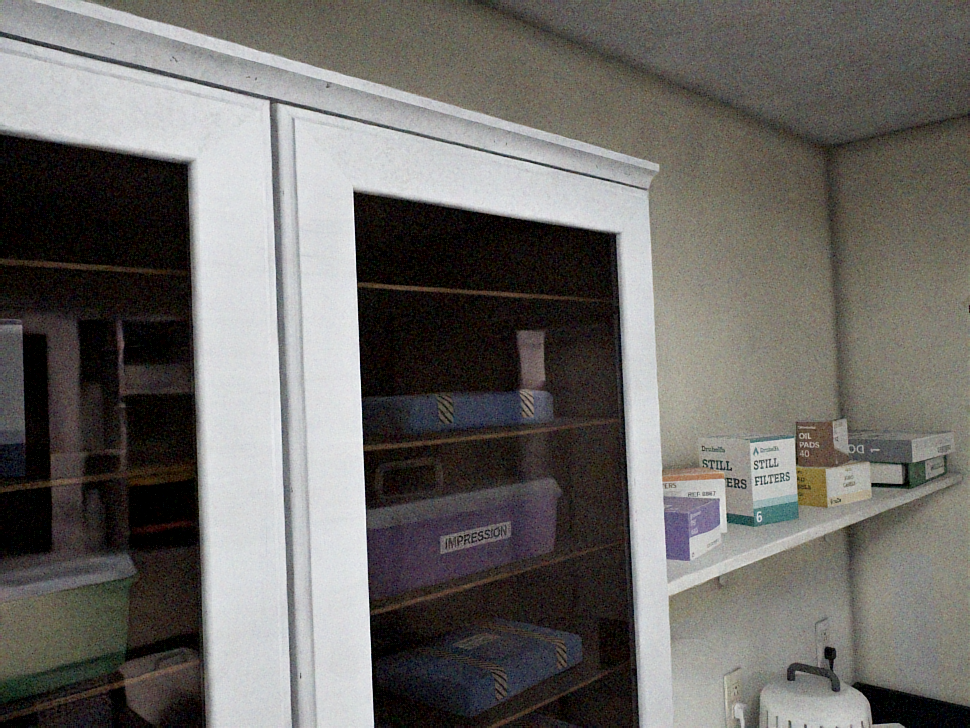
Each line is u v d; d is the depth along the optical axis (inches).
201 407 23.18
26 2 20.16
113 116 21.78
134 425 30.58
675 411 63.19
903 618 81.71
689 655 62.85
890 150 82.12
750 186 73.86
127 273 23.81
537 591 44.19
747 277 72.58
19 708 21.28
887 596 82.76
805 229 81.73
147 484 29.79
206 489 23.11
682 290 64.80
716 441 57.98
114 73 22.03
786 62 61.76
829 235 85.88
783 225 78.24
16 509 30.49
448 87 47.76
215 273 23.61
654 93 63.37
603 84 58.67
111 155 27.63
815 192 83.90
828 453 62.43
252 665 23.80
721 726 65.63
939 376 79.15
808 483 62.81
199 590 23.46
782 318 77.08
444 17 47.82
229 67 24.26
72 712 31.50
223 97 24.26
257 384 24.37
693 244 66.34
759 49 59.03
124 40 22.11
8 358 22.34
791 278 78.89
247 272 24.33
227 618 23.33
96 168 29.12
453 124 30.61
